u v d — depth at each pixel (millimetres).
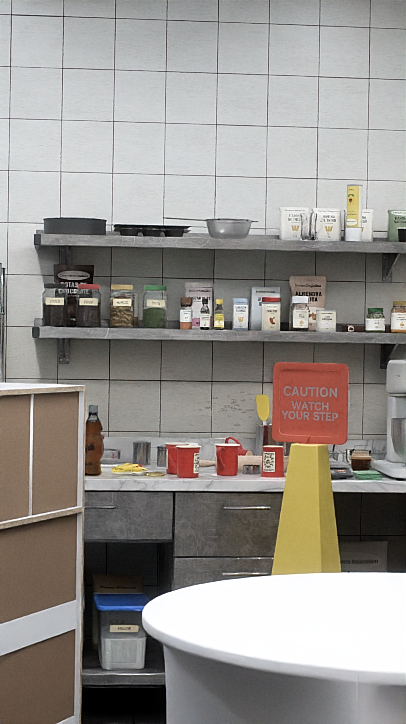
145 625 3355
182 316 5840
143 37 6049
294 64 6106
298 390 4957
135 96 6051
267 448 5521
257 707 3118
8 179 6013
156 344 6078
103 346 6059
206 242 5787
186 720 3531
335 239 5984
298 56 6107
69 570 4546
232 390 6110
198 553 5417
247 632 3232
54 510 4452
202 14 6068
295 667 2938
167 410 6087
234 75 6085
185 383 6092
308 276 6031
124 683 5420
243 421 6116
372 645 3116
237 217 6098
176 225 5828
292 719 3034
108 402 6066
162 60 6058
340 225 5991
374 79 6137
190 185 6078
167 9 6056
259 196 6104
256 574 5391
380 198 6149
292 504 4902
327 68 6119
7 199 6013
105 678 5414
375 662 2952
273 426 4993
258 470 5657
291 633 3229
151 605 3531
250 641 3137
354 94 6131
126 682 5421
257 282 6110
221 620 3364
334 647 3090
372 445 6147
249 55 6089
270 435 5962
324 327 5873
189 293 5981
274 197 6110
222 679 3156
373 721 2903
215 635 3194
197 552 5417
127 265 6061
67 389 4474
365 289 6152
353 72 6129
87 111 6035
